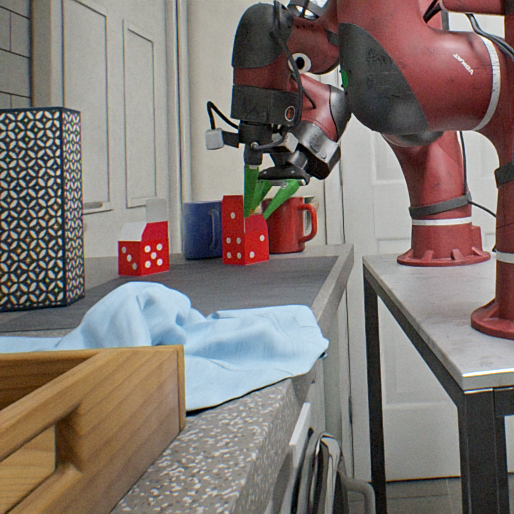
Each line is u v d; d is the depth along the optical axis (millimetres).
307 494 808
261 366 448
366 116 791
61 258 717
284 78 971
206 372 423
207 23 2229
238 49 949
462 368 639
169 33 2128
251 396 395
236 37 957
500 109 834
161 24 2088
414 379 2183
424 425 2171
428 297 1001
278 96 938
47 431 331
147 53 1952
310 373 527
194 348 441
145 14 1950
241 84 951
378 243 2214
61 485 231
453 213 1352
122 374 279
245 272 911
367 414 2166
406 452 2163
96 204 1450
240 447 321
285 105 946
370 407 1491
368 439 2161
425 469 2162
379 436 1490
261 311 580
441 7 808
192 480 288
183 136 2134
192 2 2232
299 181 1071
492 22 2273
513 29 814
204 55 2221
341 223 2202
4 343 525
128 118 1770
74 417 242
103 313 427
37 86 1238
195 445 326
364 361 2177
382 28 767
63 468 239
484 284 1088
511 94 818
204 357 445
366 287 1509
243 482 287
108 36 1664
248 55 940
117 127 1709
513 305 771
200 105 2210
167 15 2132
